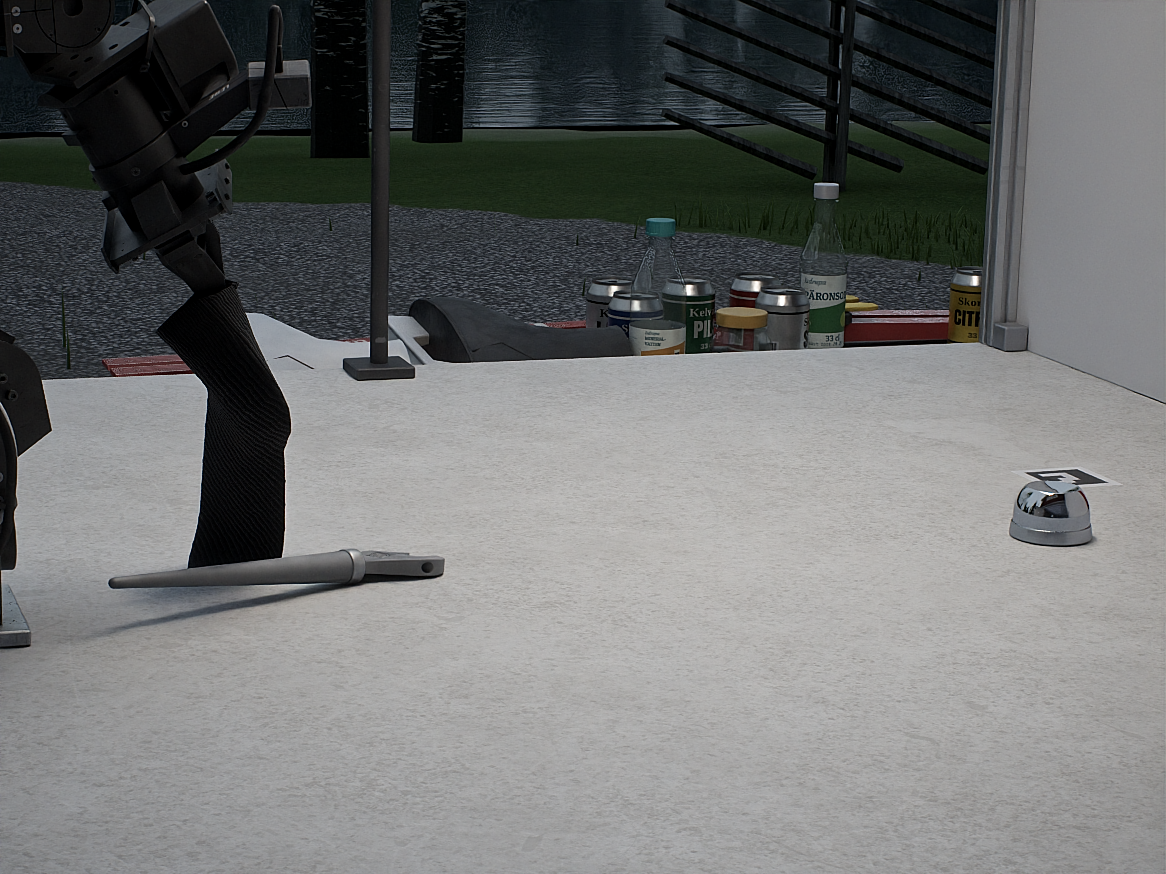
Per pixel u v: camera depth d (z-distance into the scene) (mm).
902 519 2121
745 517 2115
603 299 3228
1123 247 2661
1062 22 2755
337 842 1407
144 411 2450
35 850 1385
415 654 1736
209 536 1924
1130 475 2293
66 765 1513
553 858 1392
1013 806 1485
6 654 1715
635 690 1673
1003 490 2227
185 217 1762
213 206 1752
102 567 1924
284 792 1479
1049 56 2785
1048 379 2707
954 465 2314
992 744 1588
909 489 2222
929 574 1961
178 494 2143
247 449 1855
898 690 1687
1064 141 2763
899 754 1567
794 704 1654
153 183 1768
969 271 3408
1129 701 1676
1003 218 2849
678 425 2447
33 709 1608
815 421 2479
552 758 1545
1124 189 2654
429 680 1683
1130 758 1569
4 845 1391
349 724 1595
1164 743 1598
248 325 1819
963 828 1450
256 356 1808
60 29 1708
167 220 1749
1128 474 2296
